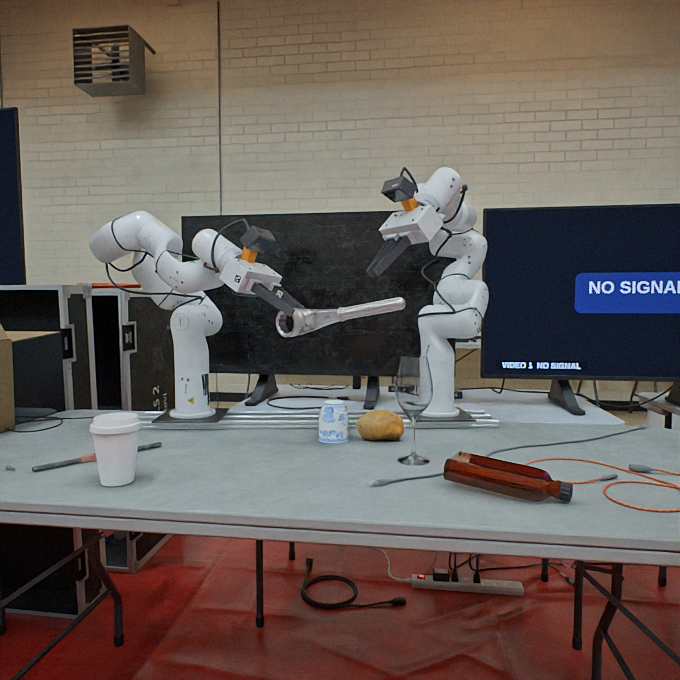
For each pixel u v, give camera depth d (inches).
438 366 57.75
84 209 236.20
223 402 230.89
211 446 49.52
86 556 71.36
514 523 31.95
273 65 221.67
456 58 212.21
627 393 211.63
